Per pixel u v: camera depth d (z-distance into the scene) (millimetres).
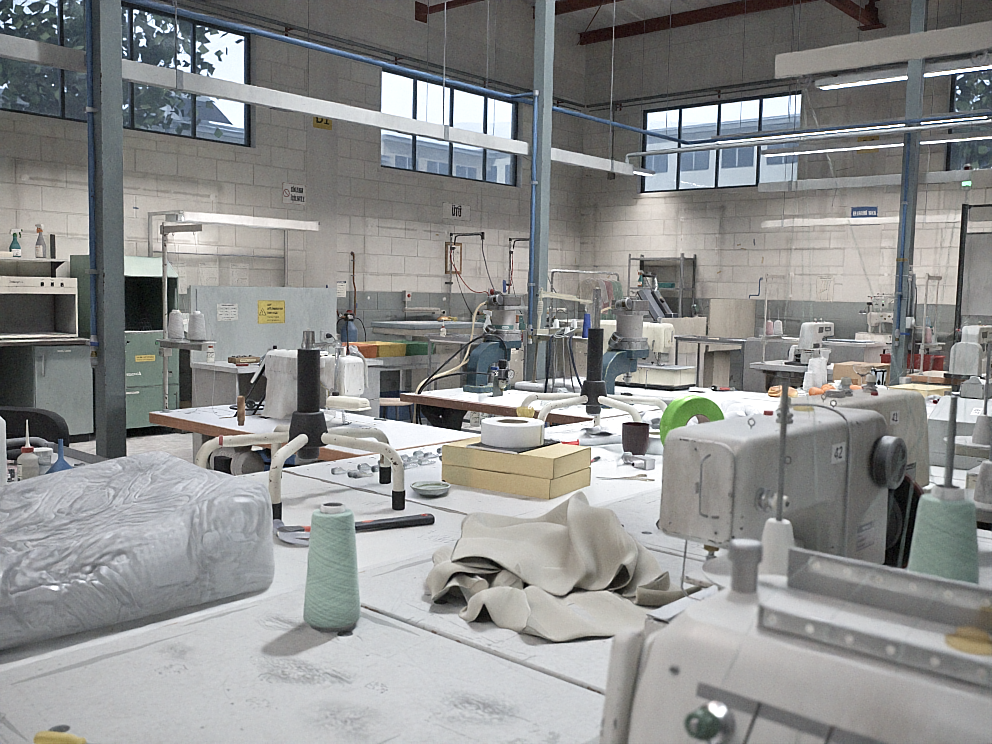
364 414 6038
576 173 12872
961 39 787
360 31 9870
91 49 3305
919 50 809
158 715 1023
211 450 2075
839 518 1158
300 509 2024
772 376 6962
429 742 976
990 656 469
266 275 9223
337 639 1254
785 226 10380
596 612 1374
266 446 2998
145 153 8194
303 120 9421
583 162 5706
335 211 9801
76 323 7367
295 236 9448
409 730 1001
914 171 5928
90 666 1149
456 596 1431
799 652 513
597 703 1077
